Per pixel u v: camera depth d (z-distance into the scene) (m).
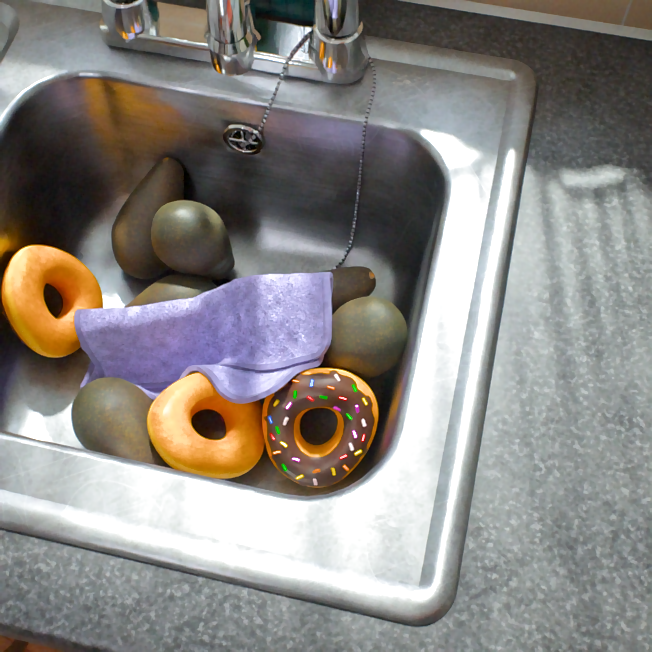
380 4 0.825
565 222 0.713
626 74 0.784
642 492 0.610
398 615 0.569
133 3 0.759
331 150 0.797
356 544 0.593
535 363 0.656
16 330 0.790
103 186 0.898
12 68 0.789
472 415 0.630
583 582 0.583
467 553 0.592
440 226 0.710
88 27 0.811
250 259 0.898
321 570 0.583
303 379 0.746
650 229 0.709
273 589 0.579
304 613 0.575
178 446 0.735
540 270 0.692
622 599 0.578
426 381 0.647
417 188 0.791
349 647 0.565
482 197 0.722
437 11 0.821
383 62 0.790
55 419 0.821
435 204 0.761
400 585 0.579
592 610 0.574
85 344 0.802
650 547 0.593
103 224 0.912
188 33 0.780
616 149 0.746
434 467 0.617
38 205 0.835
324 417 0.821
